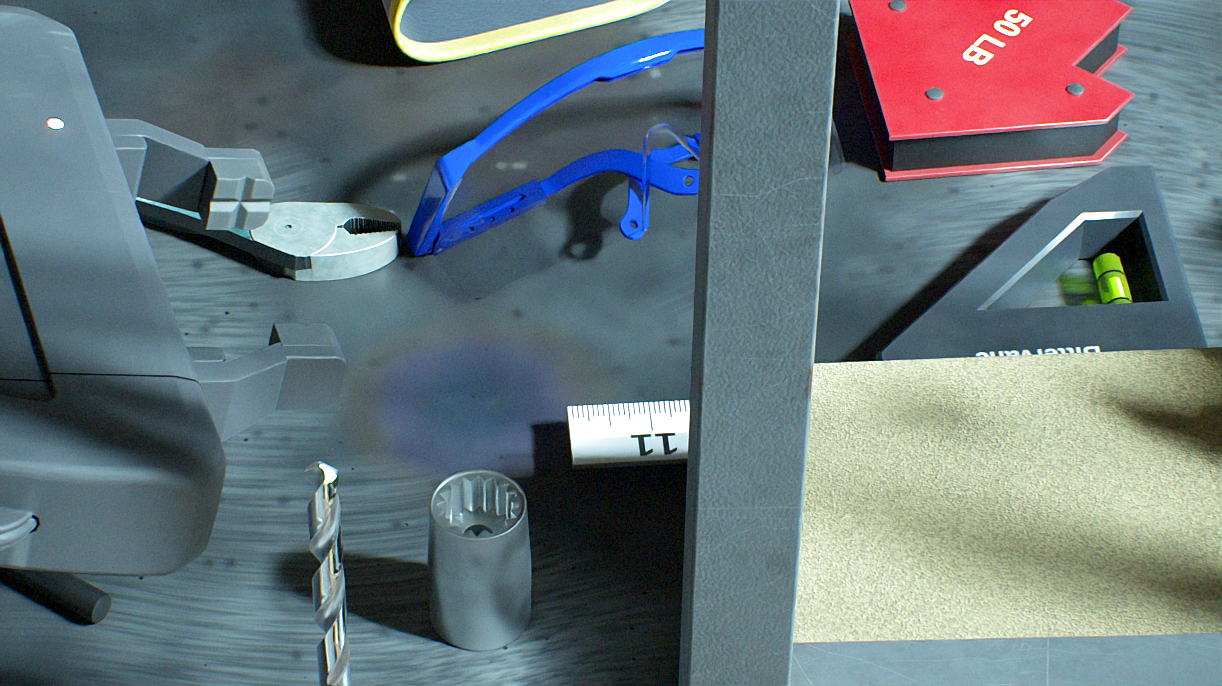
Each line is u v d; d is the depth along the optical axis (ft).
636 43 3.677
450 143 3.878
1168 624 3.102
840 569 3.144
